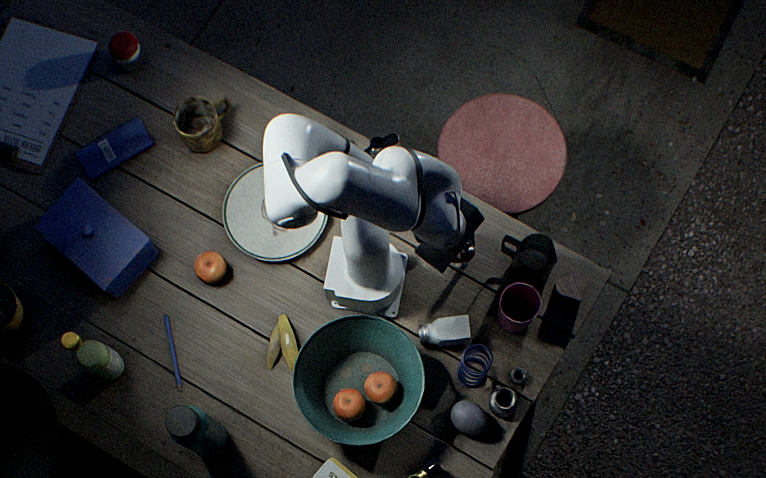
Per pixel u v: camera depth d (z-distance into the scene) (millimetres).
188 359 1692
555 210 2446
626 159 2456
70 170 1736
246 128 1730
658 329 2410
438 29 2512
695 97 2466
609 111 2471
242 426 1676
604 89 2477
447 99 2491
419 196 1297
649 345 2411
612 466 2385
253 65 2523
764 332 2402
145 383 1691
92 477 1983
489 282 1683
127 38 1692
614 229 2439
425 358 1675
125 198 1726
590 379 2409
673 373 2402
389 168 1274
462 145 2001
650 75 2477
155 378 1691
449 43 2507
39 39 1761
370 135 2490
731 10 2478
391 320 1689
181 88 1743
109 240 1640
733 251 2425
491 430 1658
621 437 2389
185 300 1703
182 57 1750
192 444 1494
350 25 2524
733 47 2476
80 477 1984
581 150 2463
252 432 1674
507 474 2389
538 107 2003
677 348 2405
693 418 2389
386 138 1605
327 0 2534
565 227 2444
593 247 2436
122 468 1982
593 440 2393
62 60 1754
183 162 1729
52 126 1741
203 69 1745
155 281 1709
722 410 2386
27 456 1982
